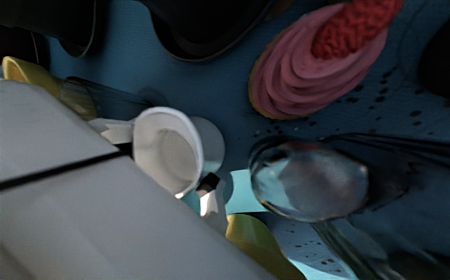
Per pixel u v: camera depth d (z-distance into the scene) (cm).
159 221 5.4
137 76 18.1
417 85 8.3
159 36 13.0
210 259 5.2
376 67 8.8
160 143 15.3
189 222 5.8
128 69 18.4
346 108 10.0
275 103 8.9
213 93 14.1
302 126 11.5
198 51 13.2
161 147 16.2
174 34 13.7
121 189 5.6
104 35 18.4
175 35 13.7
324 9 6.7
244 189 16.1
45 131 5.9
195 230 5.7
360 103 9.6
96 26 16.6
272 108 9.3
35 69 16.3
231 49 12.1
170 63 15.3
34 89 7.1
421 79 7.9
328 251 13.9
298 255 15.7
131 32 16.3
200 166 6.5
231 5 8.6
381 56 8.5
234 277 5.1
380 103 9.2
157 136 12.3
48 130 6.0
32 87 7.1
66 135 6.2
